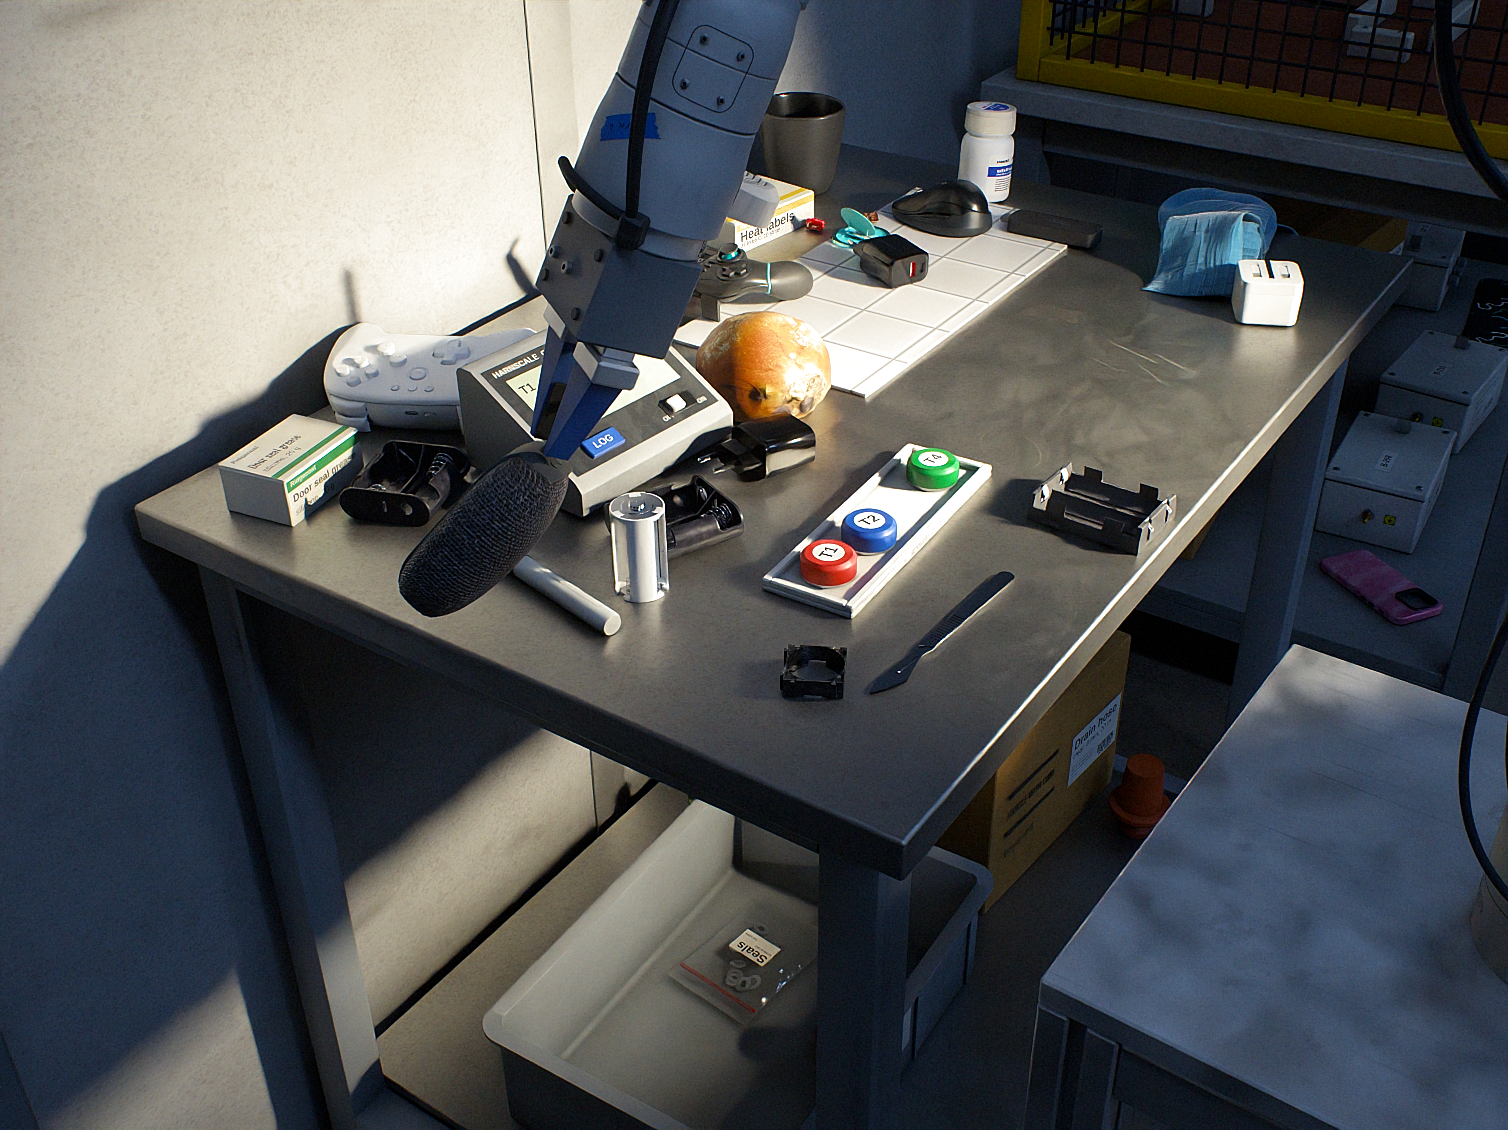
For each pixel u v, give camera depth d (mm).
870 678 912
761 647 939
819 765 849
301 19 1106
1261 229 1361
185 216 1075
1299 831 797
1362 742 854
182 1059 1322
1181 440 1142
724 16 691
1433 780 827
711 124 713
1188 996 709
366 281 1230
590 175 732
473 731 1518
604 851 1691
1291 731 862
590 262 748
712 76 702
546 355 811
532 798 1637
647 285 750
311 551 1033
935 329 1297
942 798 827
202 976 1312
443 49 1224
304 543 1042
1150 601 2119
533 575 984
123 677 1150
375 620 979
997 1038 1476
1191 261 1351
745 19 693
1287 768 837
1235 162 1783
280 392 1191
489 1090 1435
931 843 831
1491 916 715
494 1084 1440
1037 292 1364
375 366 1160
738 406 1155
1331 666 910
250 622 1140
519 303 1386
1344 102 1698
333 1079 1415
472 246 1316
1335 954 728
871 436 1154
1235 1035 690
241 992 1357
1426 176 1641
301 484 1056
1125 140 1844
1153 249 1440
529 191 1354
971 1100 1419
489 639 949
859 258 1424
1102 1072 722
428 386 1147
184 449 1133
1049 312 1329
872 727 875
